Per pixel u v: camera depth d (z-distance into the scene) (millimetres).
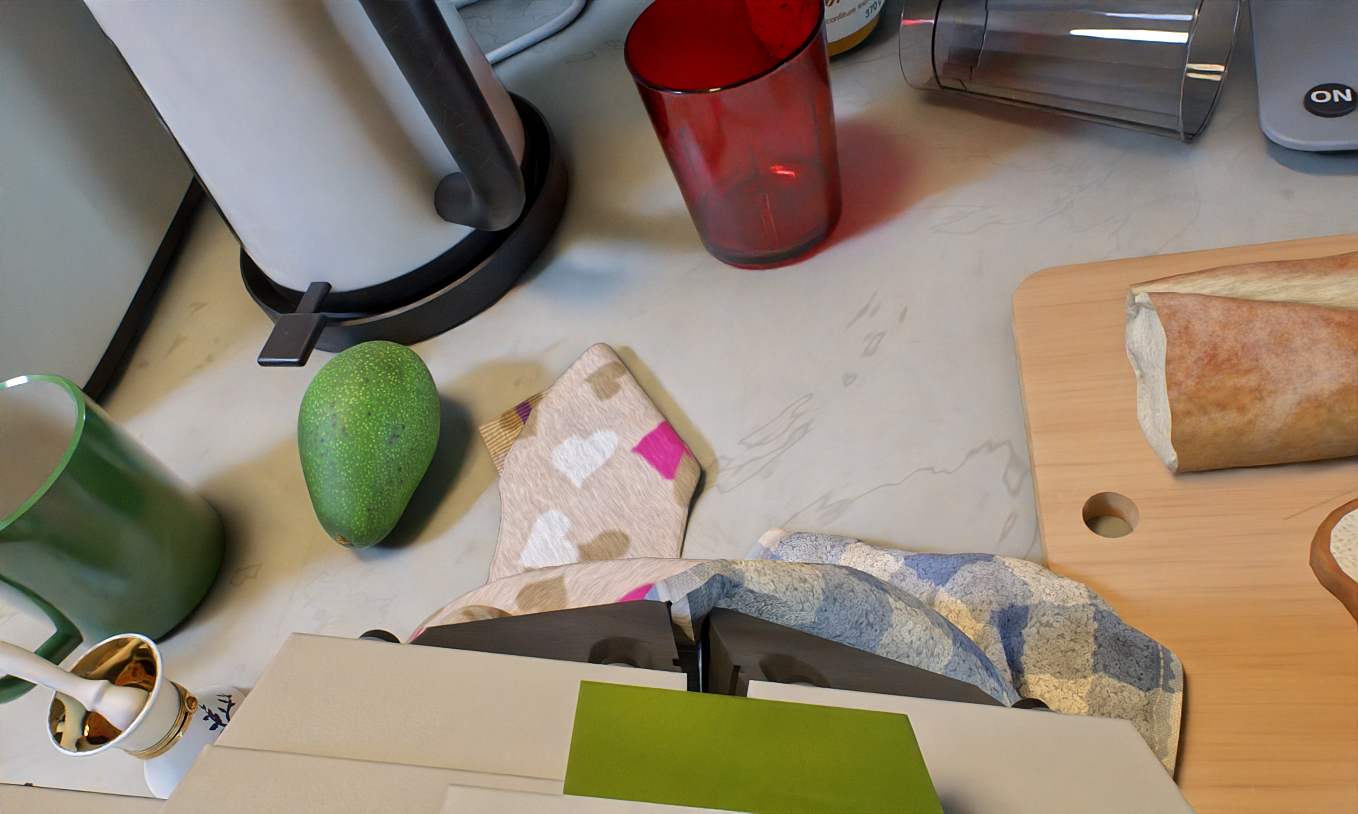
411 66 369
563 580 393
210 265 585
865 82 527
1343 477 327
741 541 389
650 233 503
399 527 437
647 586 381
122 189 557
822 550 363
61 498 371
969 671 222
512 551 410
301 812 81
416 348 499
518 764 91
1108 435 357
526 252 504
